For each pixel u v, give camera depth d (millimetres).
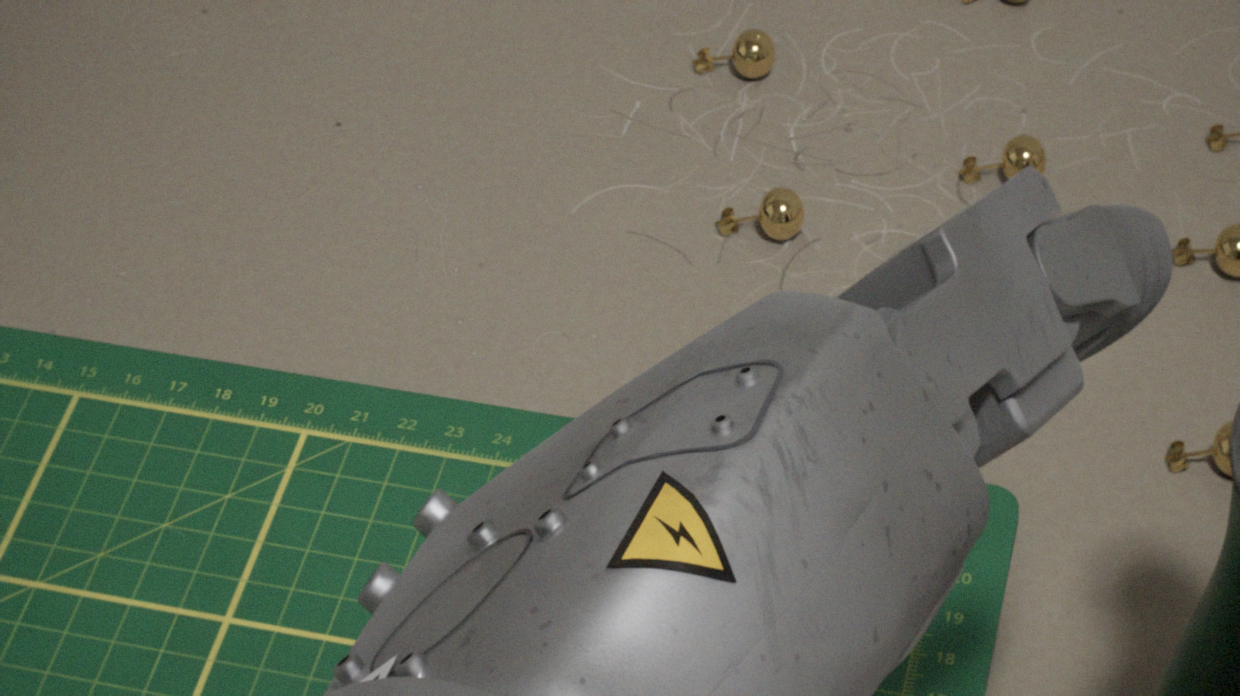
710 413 397
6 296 711
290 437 671
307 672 625
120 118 756
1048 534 652
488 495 438
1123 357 689
